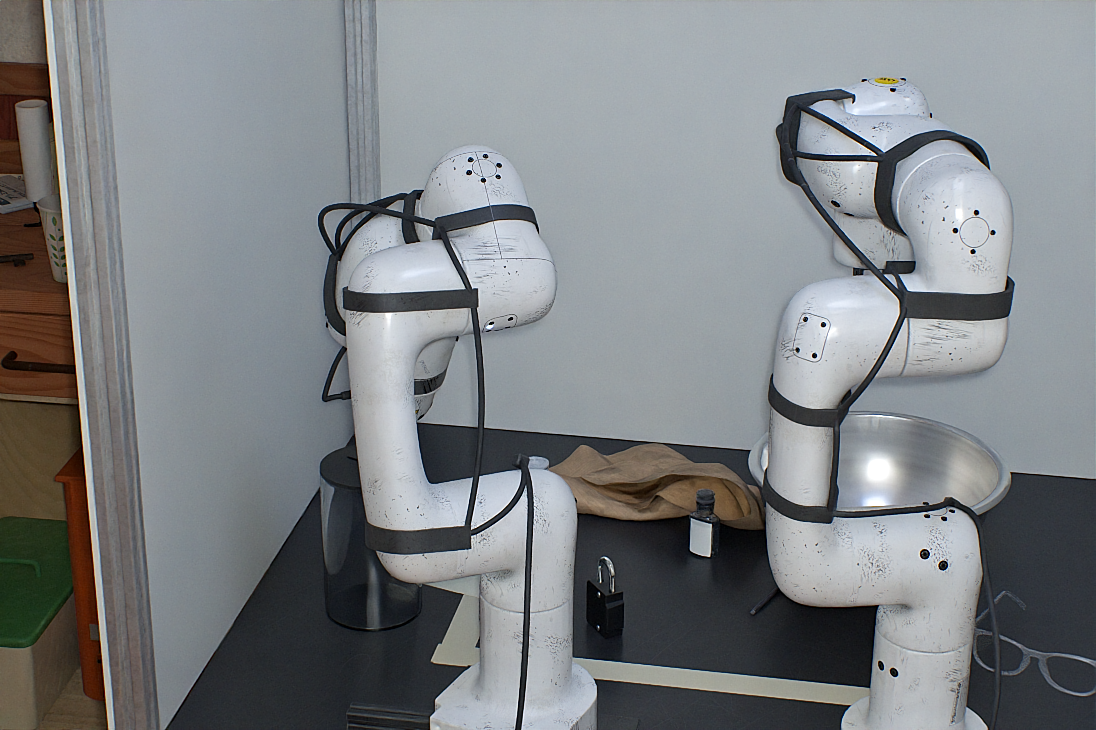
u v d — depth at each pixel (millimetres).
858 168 1637
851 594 1638
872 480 2280
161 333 1824
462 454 2461
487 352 2489
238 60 1975
